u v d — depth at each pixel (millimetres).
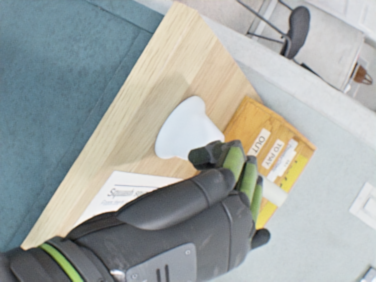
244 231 168
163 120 337
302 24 2056
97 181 306
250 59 690
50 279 126
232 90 450
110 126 300
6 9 471
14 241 350
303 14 2029
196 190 165
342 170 532
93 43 365
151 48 297
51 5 418
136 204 165
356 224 478
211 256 161
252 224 173
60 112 367
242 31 2532
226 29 745
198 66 334
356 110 535
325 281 474
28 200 362
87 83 356
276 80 647
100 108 331
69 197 305
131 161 334
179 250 154
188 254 155
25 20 439
